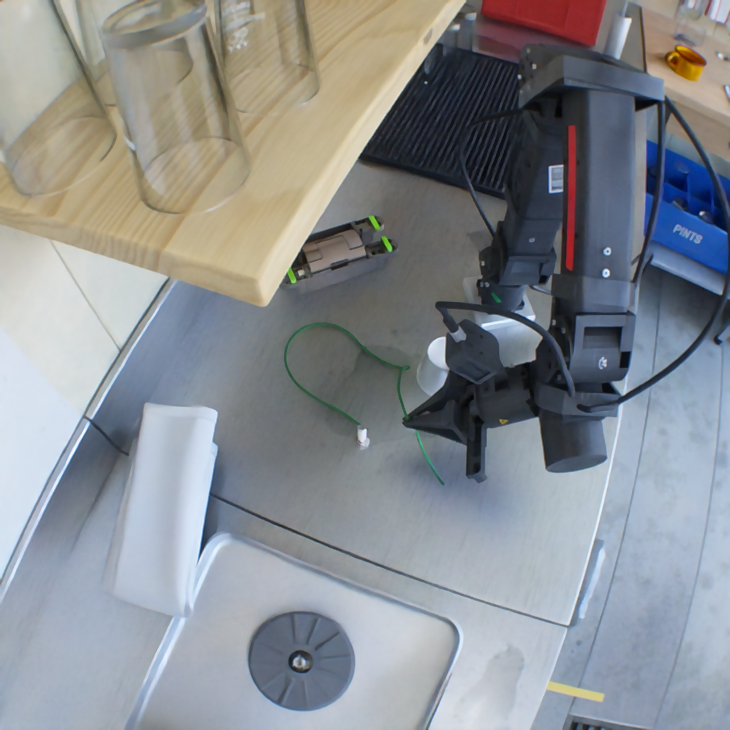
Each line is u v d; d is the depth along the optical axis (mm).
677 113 354
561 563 613
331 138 333
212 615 584
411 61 392
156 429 614
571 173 417
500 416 554
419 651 566
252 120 345
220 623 580
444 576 612
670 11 1329
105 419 625
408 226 848
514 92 1025
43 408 522
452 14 459
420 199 876
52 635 566
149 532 578
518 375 543
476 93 1012
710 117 1103
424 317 771
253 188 313
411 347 749
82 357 569
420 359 740
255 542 600
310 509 650
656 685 1272
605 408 460
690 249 1615
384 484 664
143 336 652
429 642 570
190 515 567
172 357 740
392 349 747
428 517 644
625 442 1632
